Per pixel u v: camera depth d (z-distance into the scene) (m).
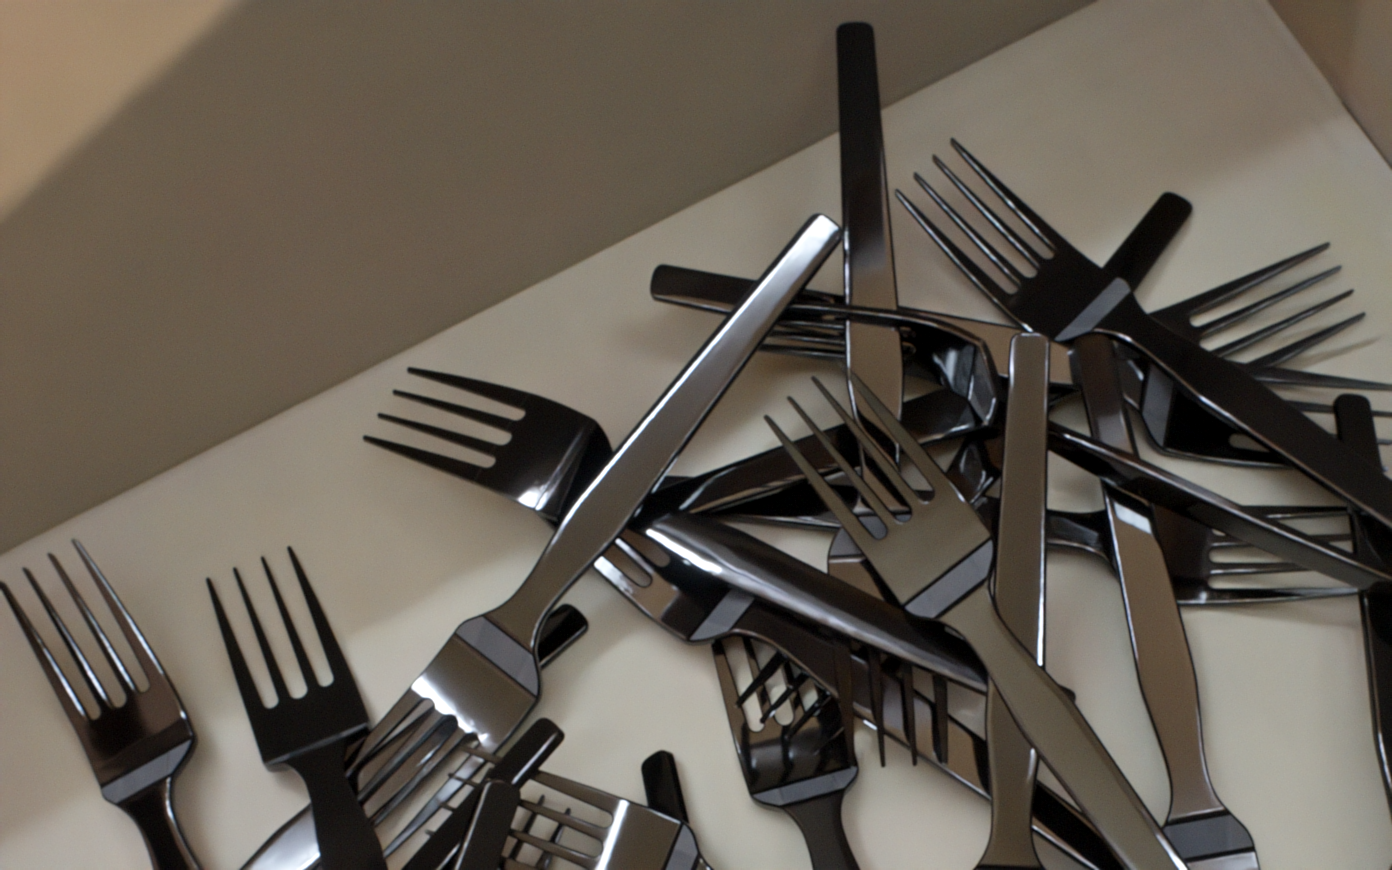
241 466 0.560
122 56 0.433
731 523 0.555
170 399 0.534
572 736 0.540
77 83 0.432
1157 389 0.553
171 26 0.433
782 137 0.573
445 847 0.494
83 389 0.514
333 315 0.539
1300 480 0.557
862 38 0.539
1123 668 0.544
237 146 0.471
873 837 0.532
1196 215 0.578
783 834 0.533
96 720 0.533
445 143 0.506
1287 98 0.587
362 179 0.501
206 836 0.533
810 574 0.526
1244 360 0.566
